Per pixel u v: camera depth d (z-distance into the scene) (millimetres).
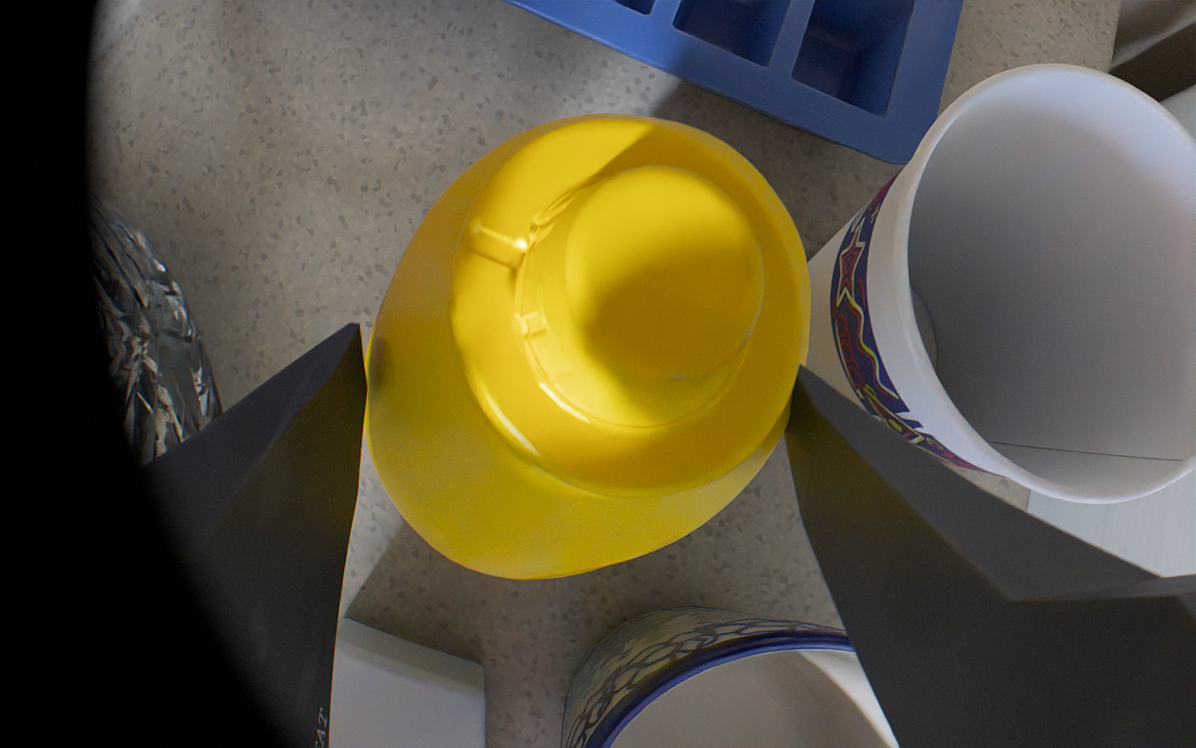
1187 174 196
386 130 186
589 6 203
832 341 182
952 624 81
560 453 75
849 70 280
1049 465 186
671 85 244
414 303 86
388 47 191
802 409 111
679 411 80
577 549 93
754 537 221
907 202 147
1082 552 85
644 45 211
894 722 91
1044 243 229
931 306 266
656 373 66
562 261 65
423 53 198
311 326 159
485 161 97
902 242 145
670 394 72
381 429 87
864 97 266
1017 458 197
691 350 68
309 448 64
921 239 247
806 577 226
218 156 149
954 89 305
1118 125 194
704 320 70
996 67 318
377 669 124
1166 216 204
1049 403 218
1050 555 84
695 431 84
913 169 150
